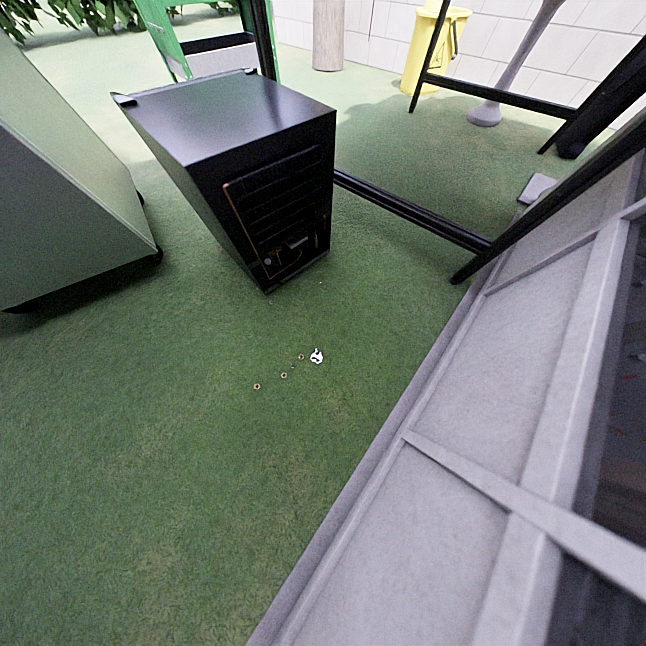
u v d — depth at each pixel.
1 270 0.532
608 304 0.308
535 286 0.520
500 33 1.531
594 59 1.371
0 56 0.497
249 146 0.362
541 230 0.746
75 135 0.637
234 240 0.488
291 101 0.443
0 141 0.383
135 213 0.732
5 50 0.535
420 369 0.661
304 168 0.463
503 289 0.670
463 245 0.674
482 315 0.668
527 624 0.164
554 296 0.431
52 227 0.519
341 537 0.450
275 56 1.168
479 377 0.456
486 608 0.187
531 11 1.394
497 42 1.566
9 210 0.457
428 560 0.275
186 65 0.963
